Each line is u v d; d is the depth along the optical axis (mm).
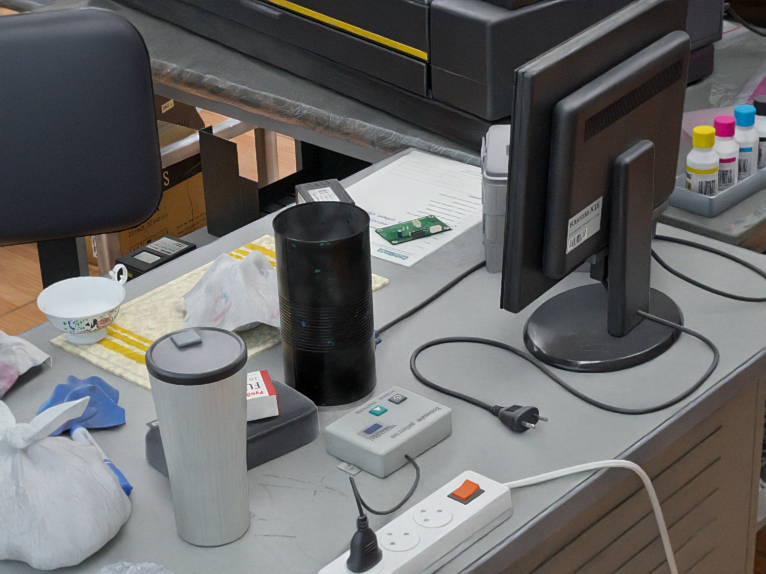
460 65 2427
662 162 1976
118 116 2628
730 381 1909
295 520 1698
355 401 1877
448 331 2021
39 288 3821
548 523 1701
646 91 1882
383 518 1695
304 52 2723
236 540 1672
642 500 2054
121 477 1747
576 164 1797
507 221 1814
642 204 1918
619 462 1759
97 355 1994
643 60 1870
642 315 1974
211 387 1575
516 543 1666
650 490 1809
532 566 1906
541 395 1887
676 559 2160
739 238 2221
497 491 1670
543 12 2408
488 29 2359
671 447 2071
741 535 2288
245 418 1631
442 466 1772
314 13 2658
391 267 2172
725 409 2150
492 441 1810
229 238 2263
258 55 2826
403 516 1639
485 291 2106
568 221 1824
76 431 1827
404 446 1764
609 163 1861
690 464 2121
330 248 1787
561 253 1839
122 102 2624
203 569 1633
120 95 2620
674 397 1874
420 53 2487
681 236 2218
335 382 1858
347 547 1655
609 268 1930
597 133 1814
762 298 2044
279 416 1794
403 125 2581
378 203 2336
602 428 1824
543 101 1757
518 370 1936
